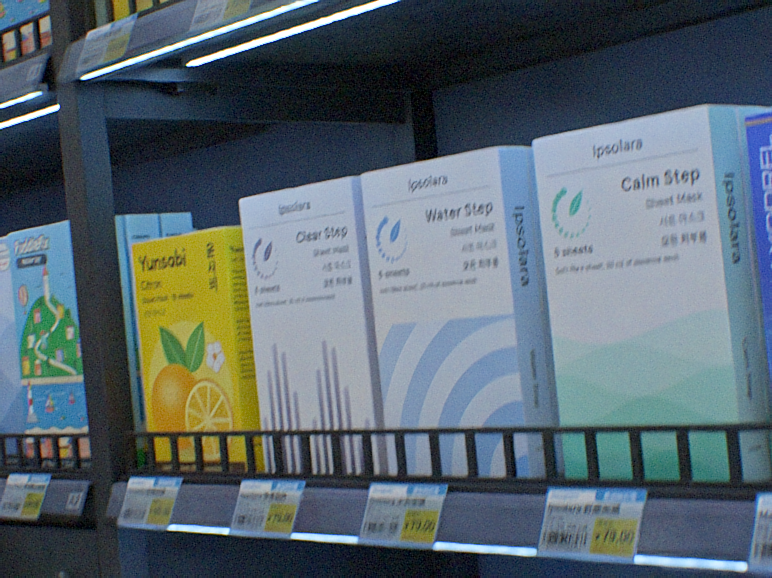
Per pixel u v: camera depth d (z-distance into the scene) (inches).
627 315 33.05
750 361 31.56
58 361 51.06
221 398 44.11
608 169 33.19
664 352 32.38
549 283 34.66
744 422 31.24
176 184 70.35
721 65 48.02
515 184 35.82
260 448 43.86
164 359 46.13
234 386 43.61
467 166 36.23
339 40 49.03
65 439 51.03
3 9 52.03
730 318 31.19
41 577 50.59
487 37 51.11
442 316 37.16
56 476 49.54
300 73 52.88
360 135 60.77
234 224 67.27
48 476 49.60
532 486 34.13
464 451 36.89
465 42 51.66
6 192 79.72
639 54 50.35
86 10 46.97
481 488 35.28
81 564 48.64
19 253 52.52
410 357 38.09
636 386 32.99
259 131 64.50
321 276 40.57
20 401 54.39
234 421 43.71
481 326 36.22
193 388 45.11
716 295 31.31
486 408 36.26
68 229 50.08
